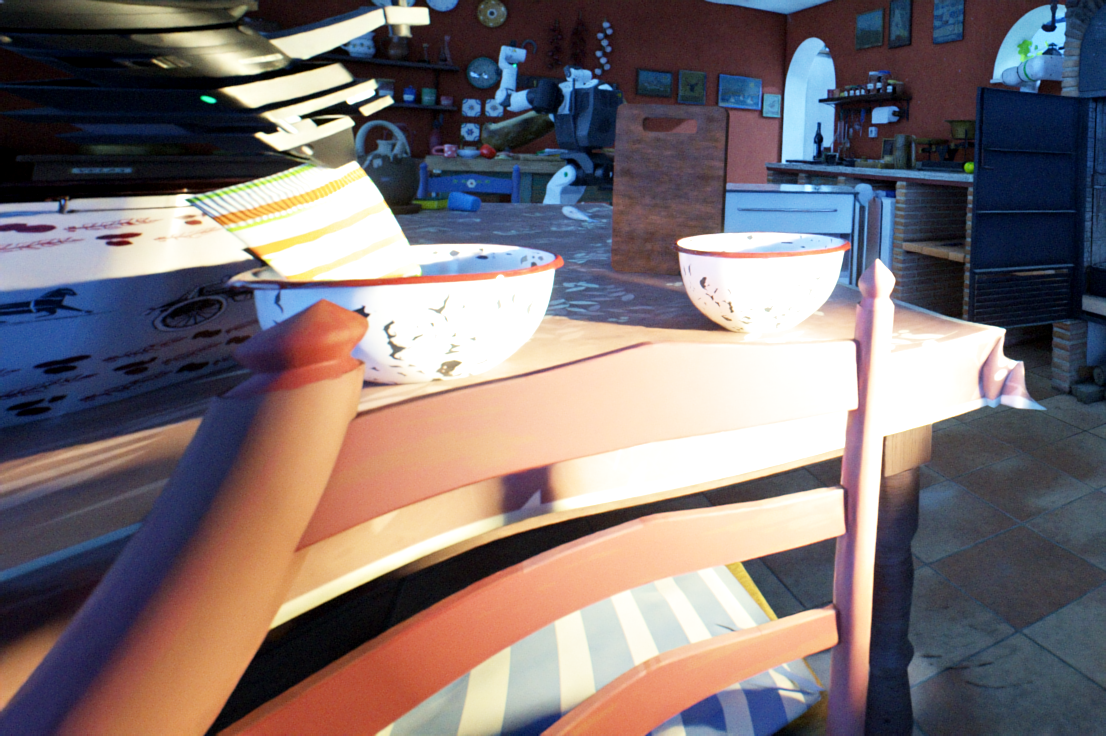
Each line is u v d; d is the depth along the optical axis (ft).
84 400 2.134
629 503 2.166
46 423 2.093
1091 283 9.384
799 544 1.723
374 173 6.312
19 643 1.453
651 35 19.184
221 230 2.214
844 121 18.823
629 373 1.423
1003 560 5.385
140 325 2.148
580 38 17.730
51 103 1.714
